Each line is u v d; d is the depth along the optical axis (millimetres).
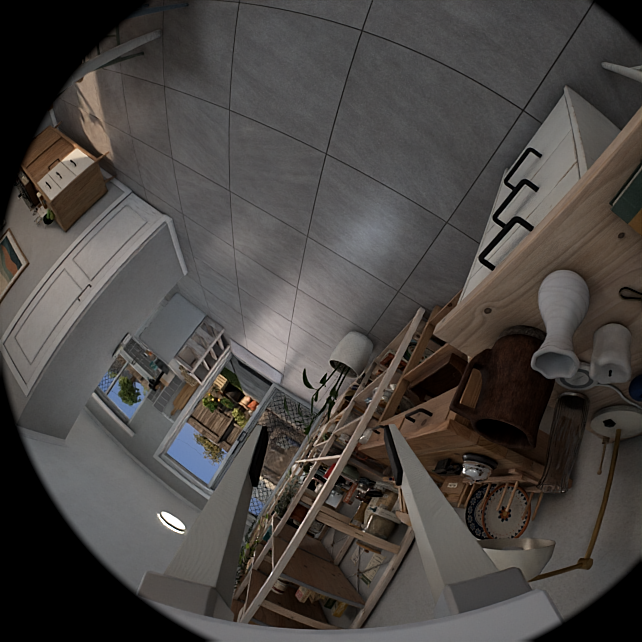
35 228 2015
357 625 974
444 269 1571
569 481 702
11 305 1639
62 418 1941
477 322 573
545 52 660
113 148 2139
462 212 1281
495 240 531
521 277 451
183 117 1522
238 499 85
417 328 1948
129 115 1693
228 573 60
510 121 901
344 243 1769
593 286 392
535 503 802
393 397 1486
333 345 2828
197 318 4081
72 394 2041
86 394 2272
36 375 1543
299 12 852
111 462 2773
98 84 1529
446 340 659
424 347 1650
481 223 1274
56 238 2077
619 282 362
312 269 2101
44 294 1840
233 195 1889
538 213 487
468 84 870
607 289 381
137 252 2317
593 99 688
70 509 1201
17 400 1374
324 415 4698
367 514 1730
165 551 1799
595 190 299
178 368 3847
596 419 580
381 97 1045
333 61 991
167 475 3717
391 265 1729
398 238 1561
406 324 2074
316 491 2837
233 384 7731
